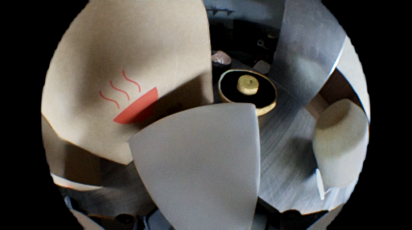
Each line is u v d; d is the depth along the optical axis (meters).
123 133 0.085
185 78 0.099
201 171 0.052
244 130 0.063
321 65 0.066
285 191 0.078
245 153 0.055
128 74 0.055
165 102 0.102
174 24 0.050
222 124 0.068
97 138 0.060
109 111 0.059
